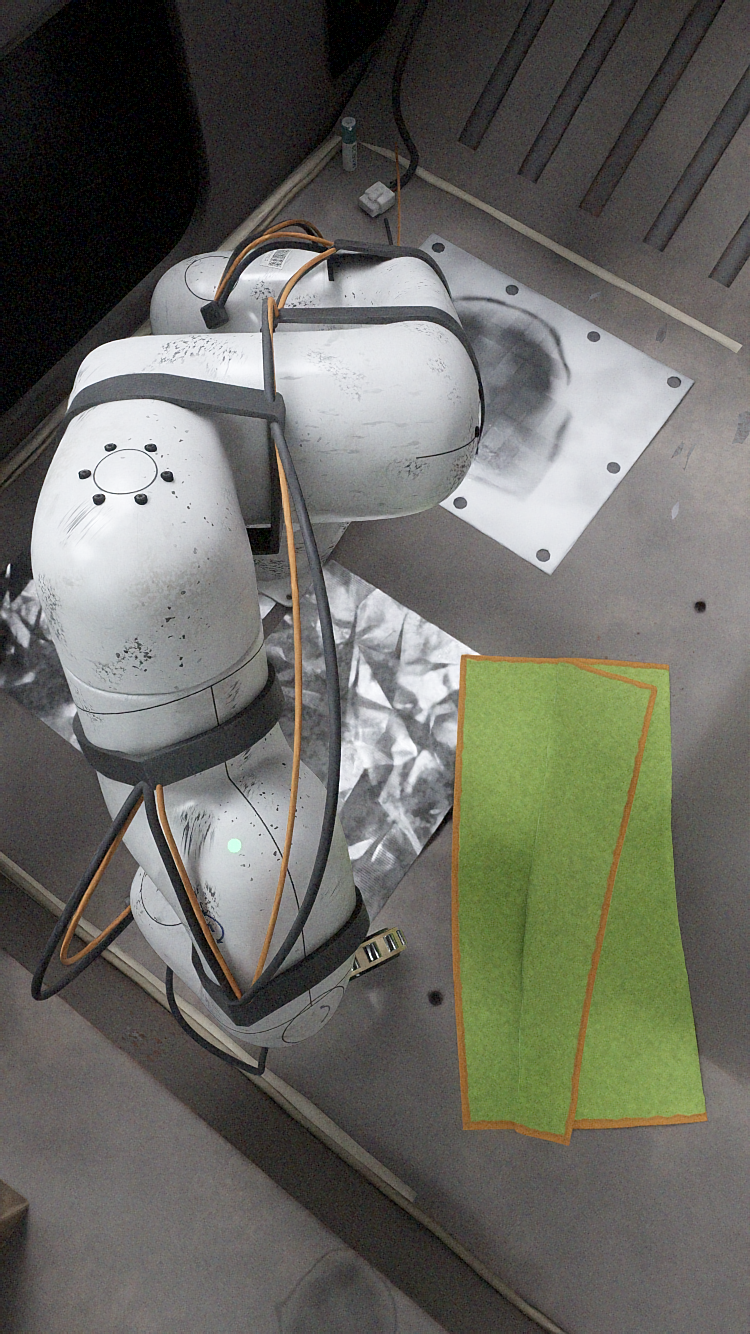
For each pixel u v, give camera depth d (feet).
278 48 2.727
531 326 2.871
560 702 2.430
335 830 1.312
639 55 2.838
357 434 1.221
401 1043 2.184
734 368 2.824
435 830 2.369
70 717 2.445
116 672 1.095
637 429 2.746
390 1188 2.073
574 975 2.223
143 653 1.072
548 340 2.854
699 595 2.571
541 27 2.916
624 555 2.612
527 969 2.207
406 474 1.256
